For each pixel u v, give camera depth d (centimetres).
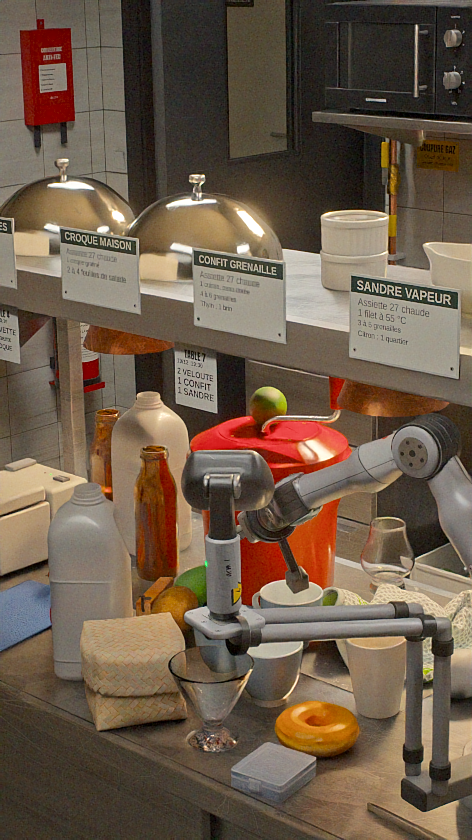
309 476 187.8
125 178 525.6
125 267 209.6
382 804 181.1
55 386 524.5
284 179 433.9
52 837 220.1
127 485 251.6
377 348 183.0
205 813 197.0
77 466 280.4
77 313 219.5
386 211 454.0
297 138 435.3
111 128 524.9
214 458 151.1
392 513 407.7
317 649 220.6
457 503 174.7
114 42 514.9
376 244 208.0
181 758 192.2
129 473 250.6
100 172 530.0
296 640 153.0
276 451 228.6
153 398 249.6
